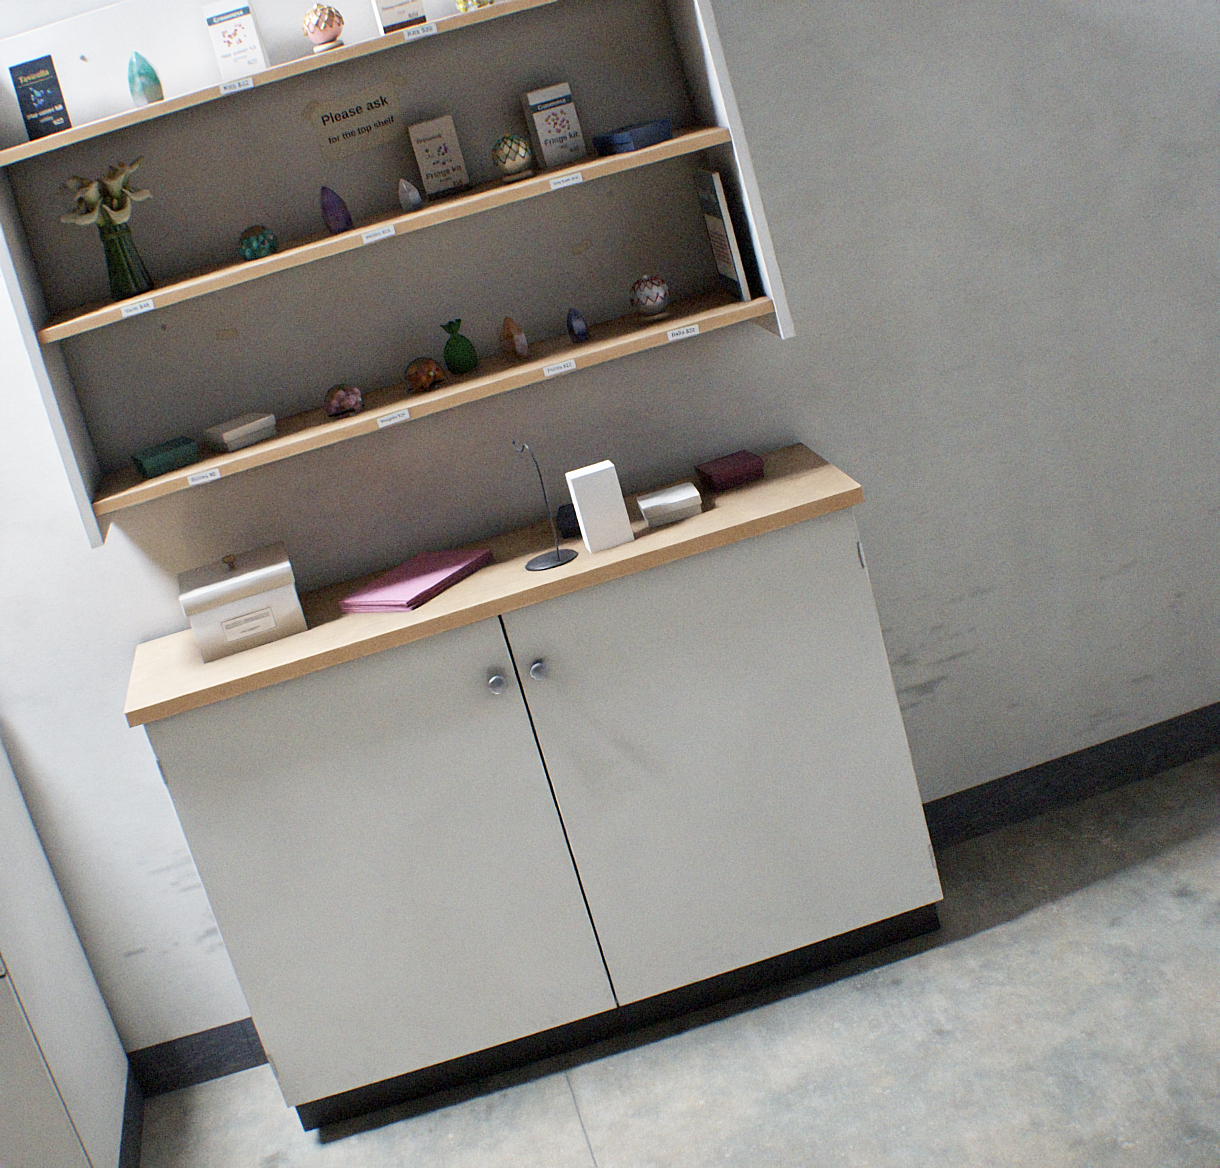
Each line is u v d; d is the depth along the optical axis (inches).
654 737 133.22
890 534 148.80
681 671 132.46
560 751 132.32
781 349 144.07
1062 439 149.43
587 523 131.68
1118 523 151.84
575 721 132.01
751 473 138.75
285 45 132.56
